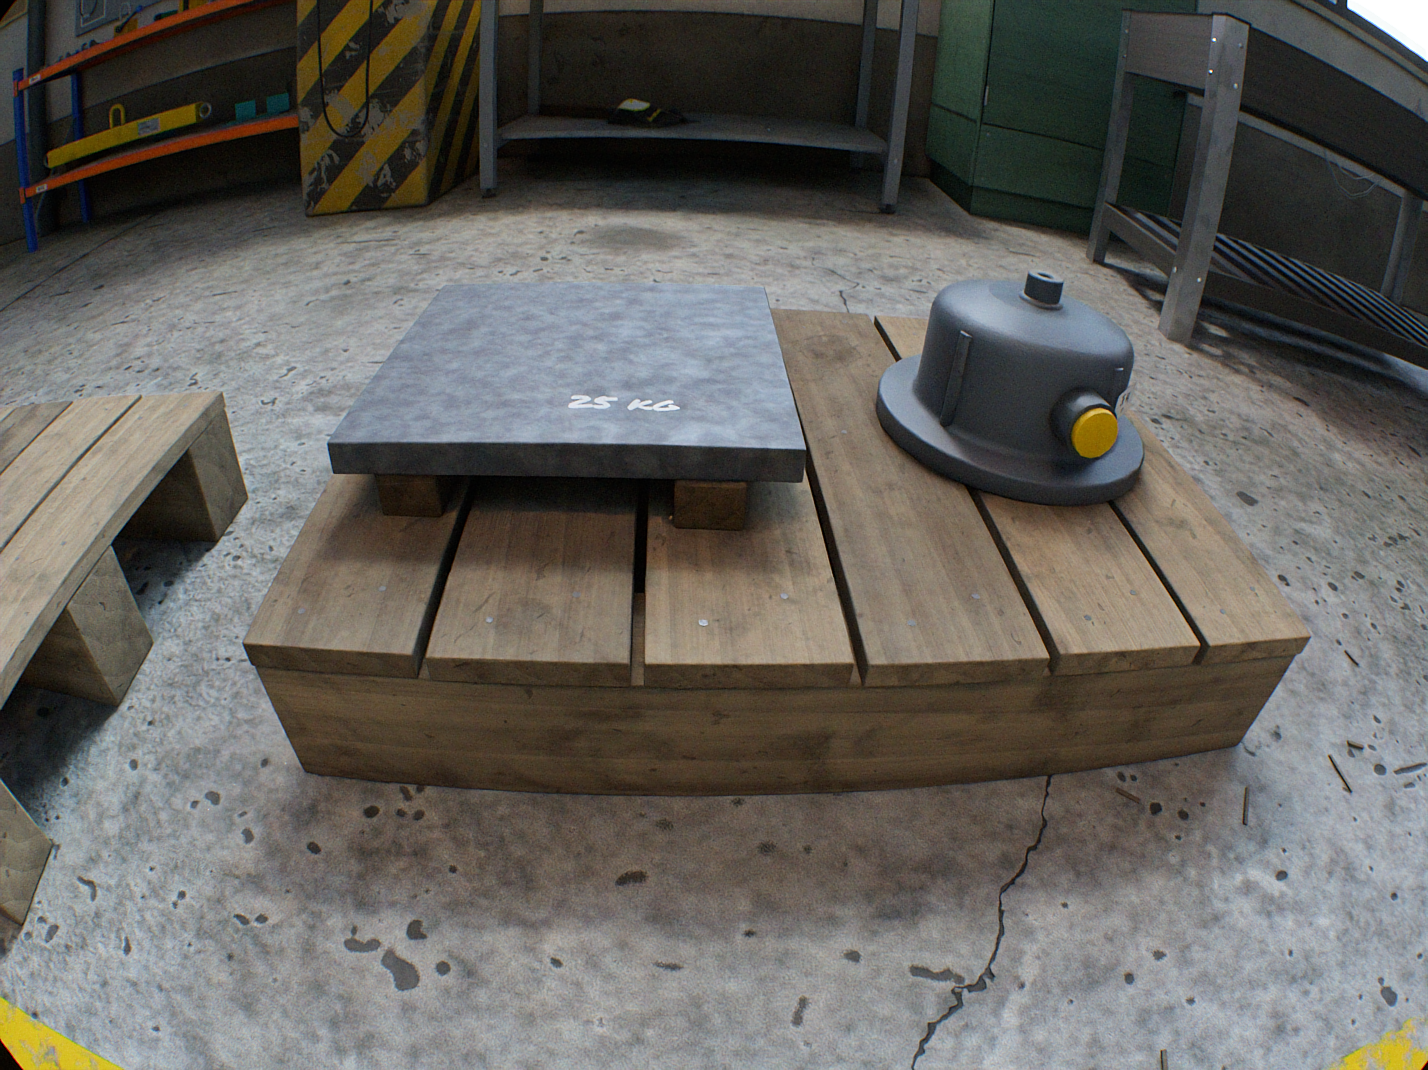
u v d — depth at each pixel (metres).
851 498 0.627
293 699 0.485
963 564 0.567
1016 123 1.976
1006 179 2.083
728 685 0.485
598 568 0.540
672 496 0.613
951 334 0.650
